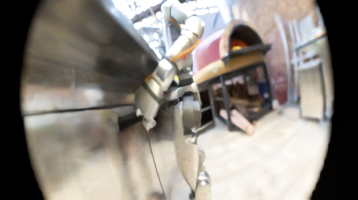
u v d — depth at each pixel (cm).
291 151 35.1
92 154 13.5
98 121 17.8
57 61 7.8
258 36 104.3
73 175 7.5
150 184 32.2
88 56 12.6
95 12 6.9
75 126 11.1
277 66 130.8
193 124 30.3
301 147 28.2
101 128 18.2
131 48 17.4
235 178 54.3
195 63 180.2
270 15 109.7
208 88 188.6
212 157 96.0
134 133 32.8
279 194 20.2
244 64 111.7
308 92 36.4
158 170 43.4
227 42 113.8
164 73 24.0
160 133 60.1
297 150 30.3
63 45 6.8
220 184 56.2
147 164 35.4
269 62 155.0
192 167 30.1
